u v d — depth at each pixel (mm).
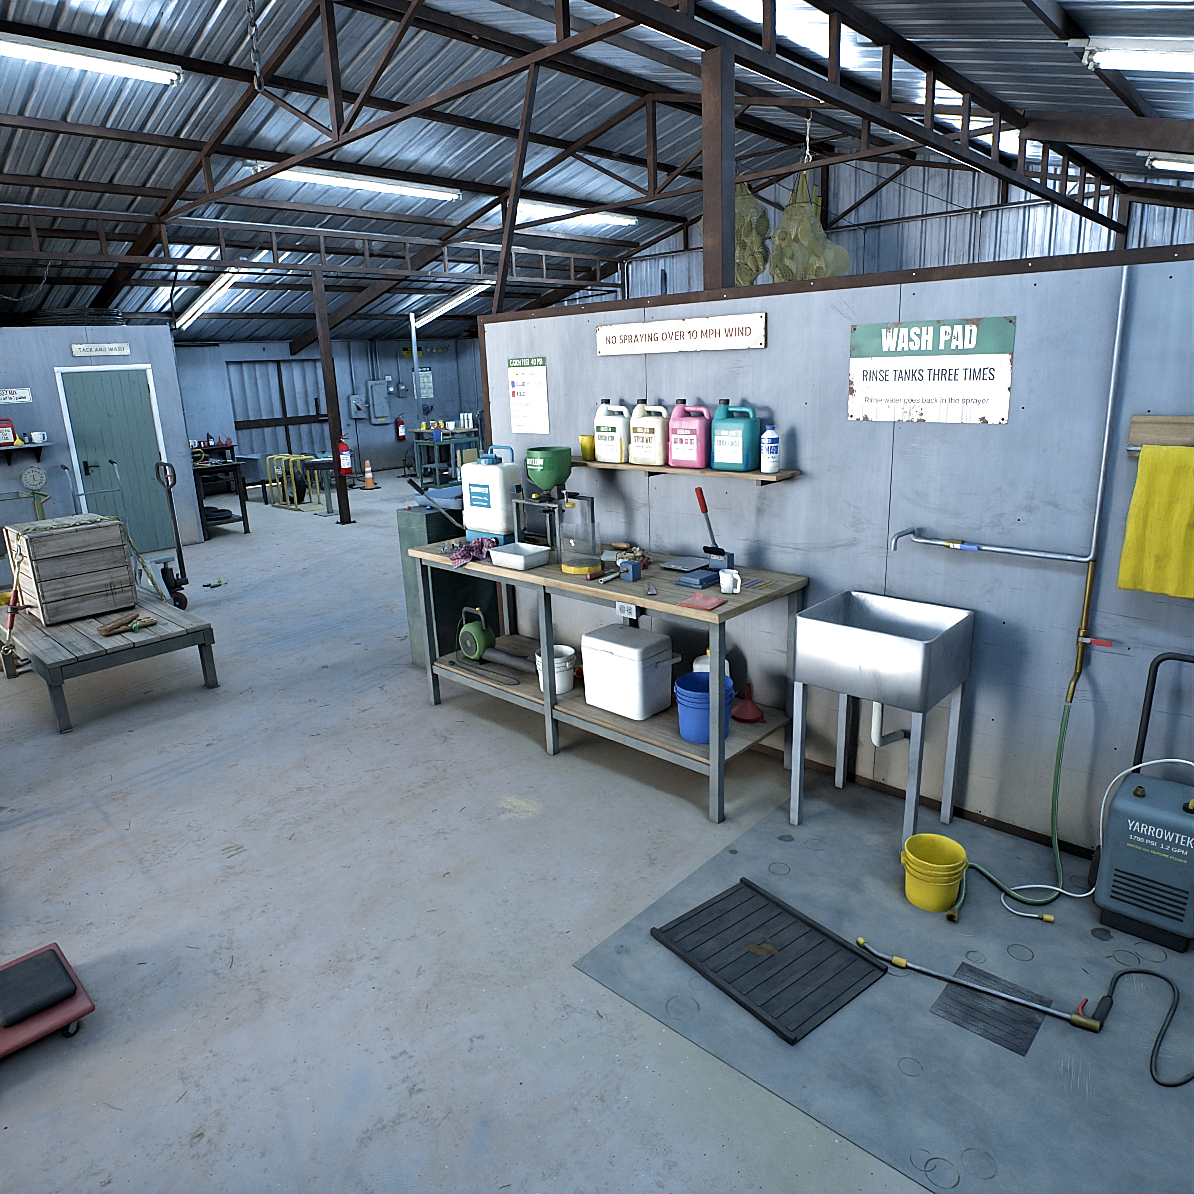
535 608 4752
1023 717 2967
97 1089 2103
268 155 7662
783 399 3354
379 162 8429
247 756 4009
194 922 2775
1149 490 2453
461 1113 2015
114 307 10770
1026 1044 2134
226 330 12784
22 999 2253
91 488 8490
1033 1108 1946
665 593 3290
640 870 2986
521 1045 2220
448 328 15763
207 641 4800
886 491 3139
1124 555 2536
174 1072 2156
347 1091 2088
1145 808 2412
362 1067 2162
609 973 2474
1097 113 5966
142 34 5648
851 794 3438
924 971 2402
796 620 3005
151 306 10988
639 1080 2093
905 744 3321
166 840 3286
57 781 3809
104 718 4526
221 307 11685
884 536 3186
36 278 9158
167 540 9145
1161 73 4588
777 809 3349
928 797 3302
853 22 3953
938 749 3226
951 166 9568
